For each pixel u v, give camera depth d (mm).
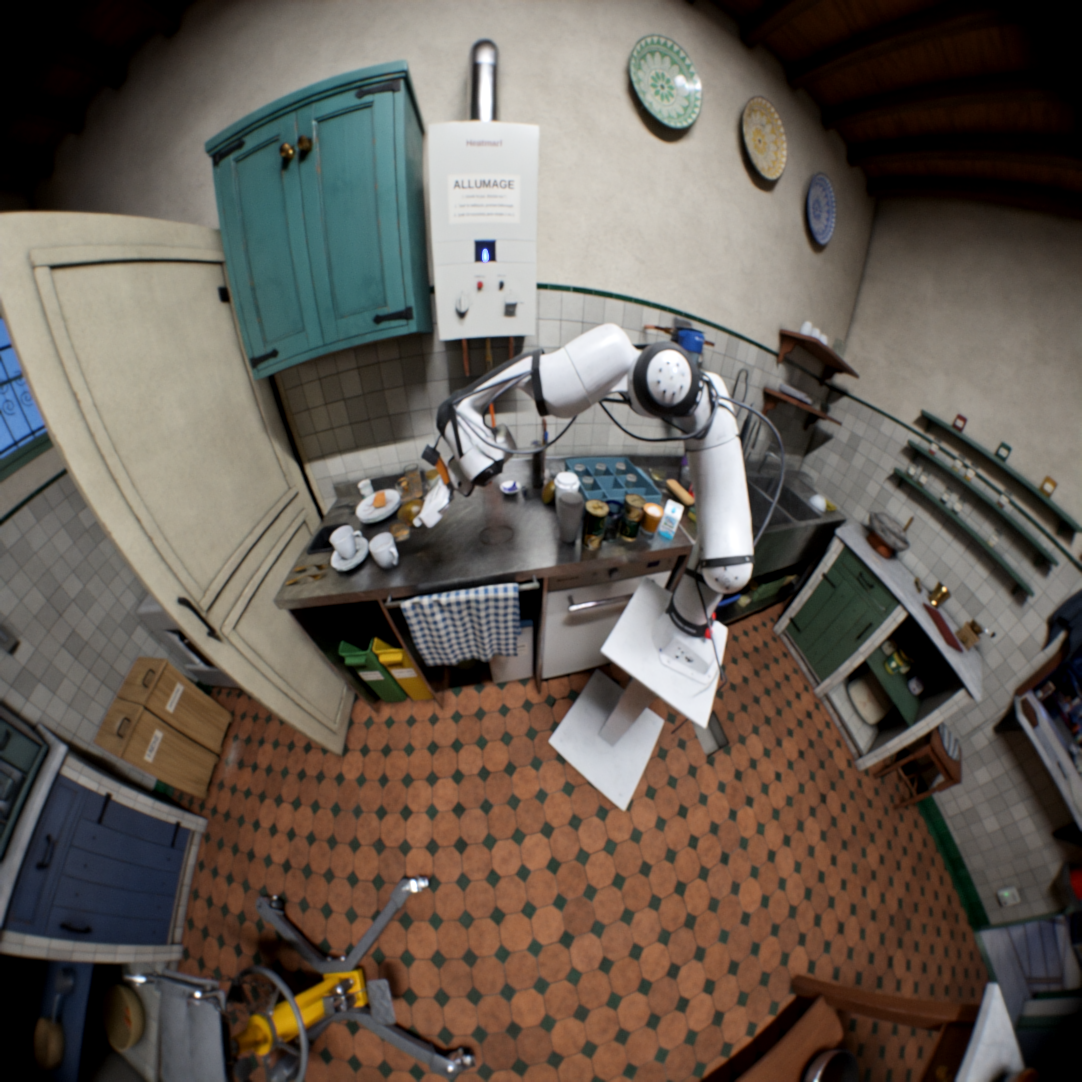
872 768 746
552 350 961
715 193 593
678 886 700
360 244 429
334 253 418
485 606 762
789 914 466
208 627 425
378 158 308
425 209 566
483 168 420
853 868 456
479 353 914
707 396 350
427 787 1006
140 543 241
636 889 721
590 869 797
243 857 518
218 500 507
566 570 813
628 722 959
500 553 821
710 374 352
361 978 367
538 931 627
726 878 674
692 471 436
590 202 637
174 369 283
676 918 609
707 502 423
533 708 1324
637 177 579
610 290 848
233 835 560
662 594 815
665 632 637
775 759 998
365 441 991
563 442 1214
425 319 690
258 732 969
